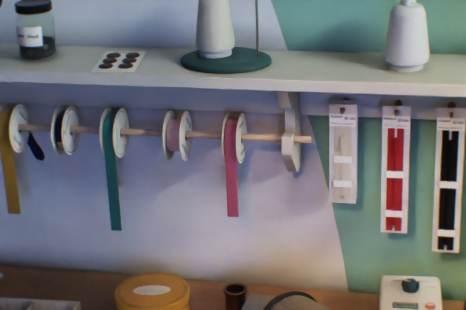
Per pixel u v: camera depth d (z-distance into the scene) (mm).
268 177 1822
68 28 1803
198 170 1848
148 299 1756
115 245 1946
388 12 1666
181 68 1646
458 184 1677
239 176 1834
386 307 1645
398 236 1808
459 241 1785
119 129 1751
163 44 1774
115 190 1771
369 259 1837
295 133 1703
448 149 1653
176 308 1743
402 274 1833
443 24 1653
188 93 1778
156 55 1725
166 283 1807
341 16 1686
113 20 1778
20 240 1990
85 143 1880
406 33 1555
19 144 1805
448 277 1815
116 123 1734
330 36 1702
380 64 1625
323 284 1877
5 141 1782
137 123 1841
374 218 1806
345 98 1716
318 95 1726
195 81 1602
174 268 1935
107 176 1764
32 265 2005
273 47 1731
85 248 1964
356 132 1709
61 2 1788
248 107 1762
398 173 1691
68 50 1776
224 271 1913
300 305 1548
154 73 1626
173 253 1924
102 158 1883
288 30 1715
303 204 1826
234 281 1916
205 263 1916
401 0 1562
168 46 1773
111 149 1743
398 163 1686
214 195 1860
